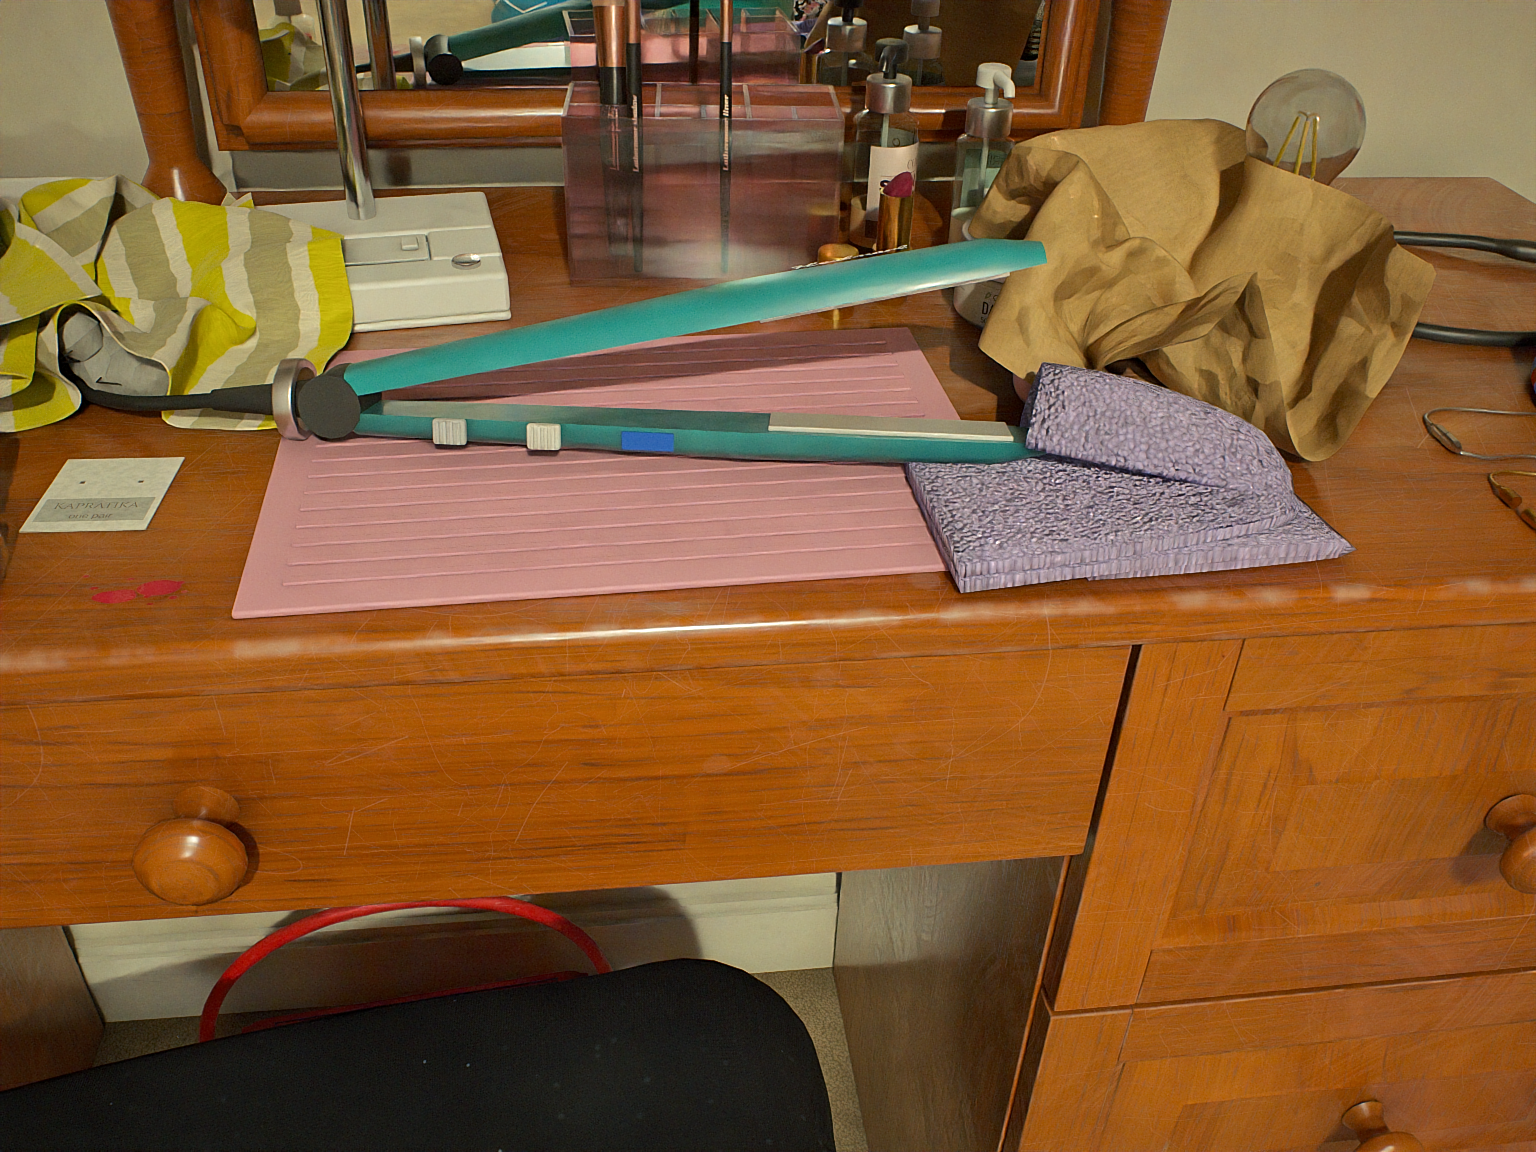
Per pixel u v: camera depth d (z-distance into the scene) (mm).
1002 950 686
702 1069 575
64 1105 585
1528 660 520
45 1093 592
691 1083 570
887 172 693
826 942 1250
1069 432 503
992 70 664
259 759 472
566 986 627
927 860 544
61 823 478
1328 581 478
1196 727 519
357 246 650
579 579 462
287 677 439
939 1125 848
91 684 432
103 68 756
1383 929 610
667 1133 555
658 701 478
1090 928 582
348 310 612
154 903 506
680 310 498
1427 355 638
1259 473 498
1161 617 470
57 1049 1089
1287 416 565
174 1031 1191
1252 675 507
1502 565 490
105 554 471
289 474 514
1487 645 513
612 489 509
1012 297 550
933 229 757
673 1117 559
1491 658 517
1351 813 561
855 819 525
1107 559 466
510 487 510
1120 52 751
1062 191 552
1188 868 579
